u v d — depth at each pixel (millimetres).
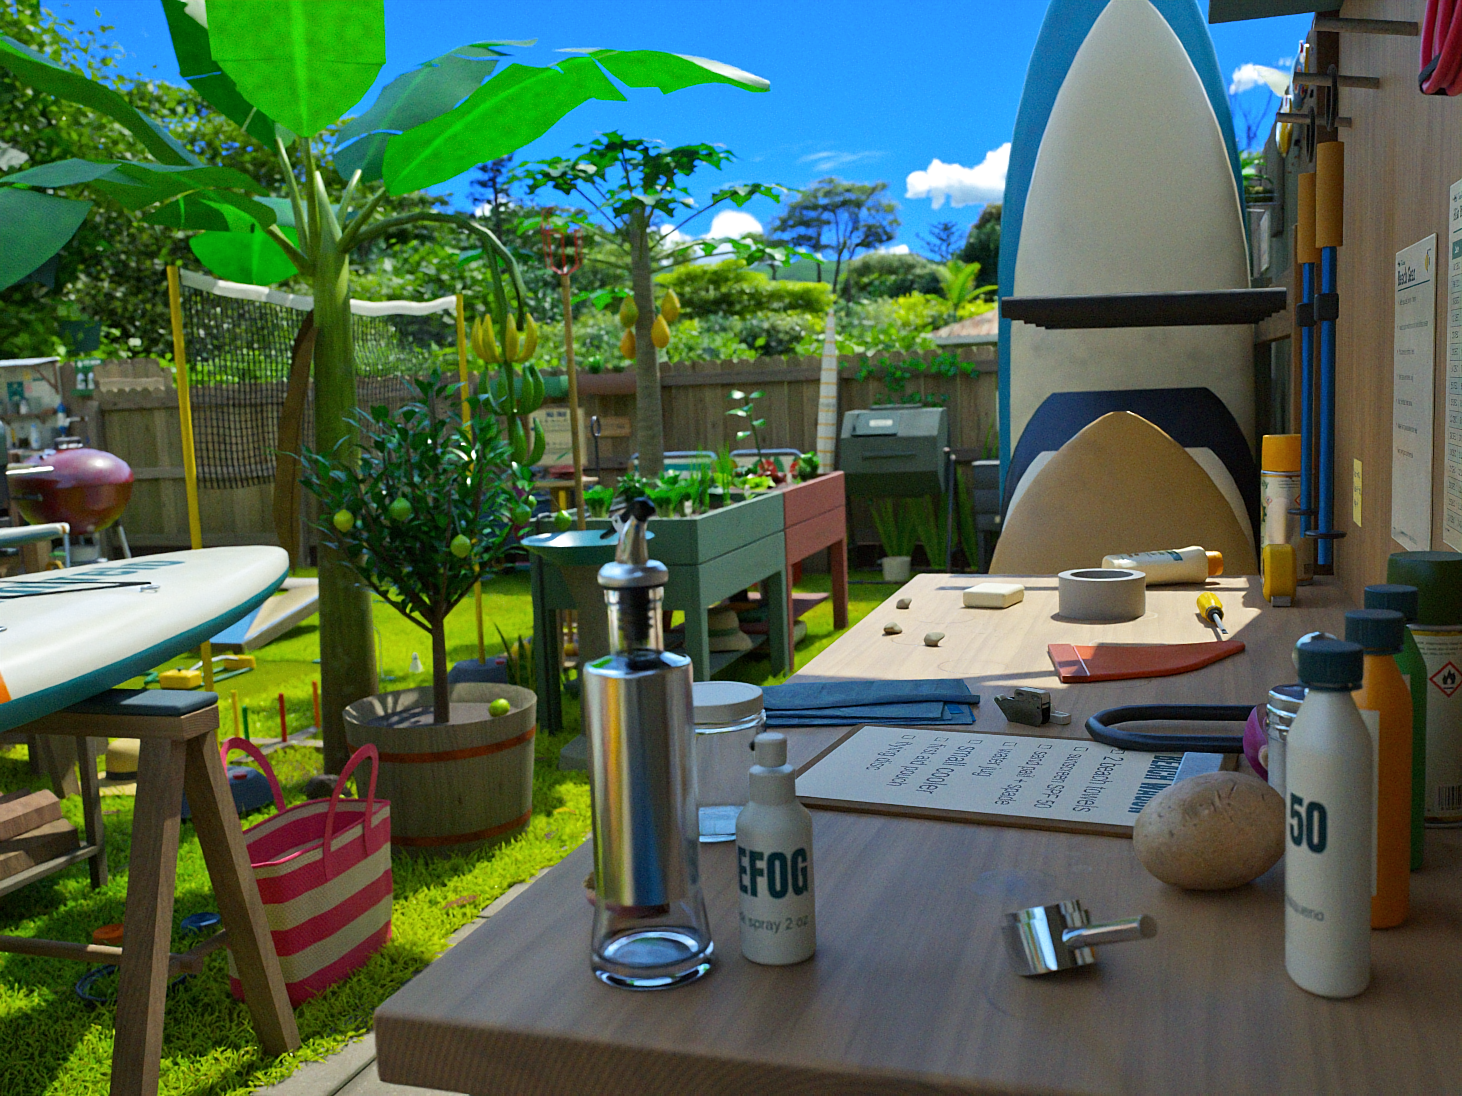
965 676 1364
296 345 4091
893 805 950
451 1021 662
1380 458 1452
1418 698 783
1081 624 1616
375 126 4379
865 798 966
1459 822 870
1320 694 641
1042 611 1714
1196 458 2547
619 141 5875
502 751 3433
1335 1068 581
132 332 25108
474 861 3397
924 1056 606
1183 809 765
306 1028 2522
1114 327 2759
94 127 22013
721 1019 649
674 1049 626
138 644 2181
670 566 4394
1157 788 961
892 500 8239
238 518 9728
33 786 4226
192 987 2697
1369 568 1539
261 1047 2428
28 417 11052
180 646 2318
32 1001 2717
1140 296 2048
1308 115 1705
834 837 900
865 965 702
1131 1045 608
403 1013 672
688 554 4369
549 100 3912
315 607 6828
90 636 2091
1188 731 1124
